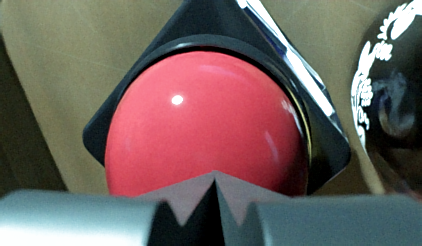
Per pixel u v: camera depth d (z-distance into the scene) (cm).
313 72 19.6
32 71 24.0
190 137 11.7
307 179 13.9
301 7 20.1
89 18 22.0
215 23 14.2
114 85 23.5
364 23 19.9
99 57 22.9
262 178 12.0
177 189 8.2
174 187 8.4
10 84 106.2
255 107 12.2
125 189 12.9
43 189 119.8
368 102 16.8
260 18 15.7
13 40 23.3
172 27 14.5
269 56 14.4
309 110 15.1
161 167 11.9
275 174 12.2
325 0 19.7
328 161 15.8
